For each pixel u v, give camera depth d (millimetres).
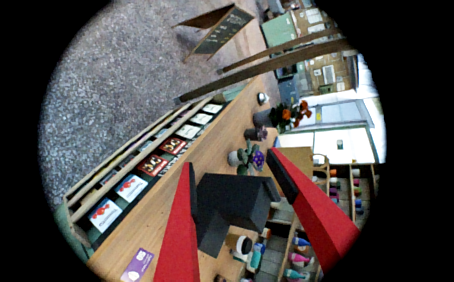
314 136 3270
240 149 552
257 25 3783
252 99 870
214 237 371
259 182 381
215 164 575
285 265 1367
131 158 703
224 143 629
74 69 910
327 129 3243
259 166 566
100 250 282
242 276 1480
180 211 65
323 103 4164
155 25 1432
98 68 1042
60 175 838
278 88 4691
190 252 51
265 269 1679
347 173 2053
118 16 1139
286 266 1400
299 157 822
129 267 310
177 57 1640
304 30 3717
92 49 997
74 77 915
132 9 1232
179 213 64
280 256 1728
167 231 58
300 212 68
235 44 2710
